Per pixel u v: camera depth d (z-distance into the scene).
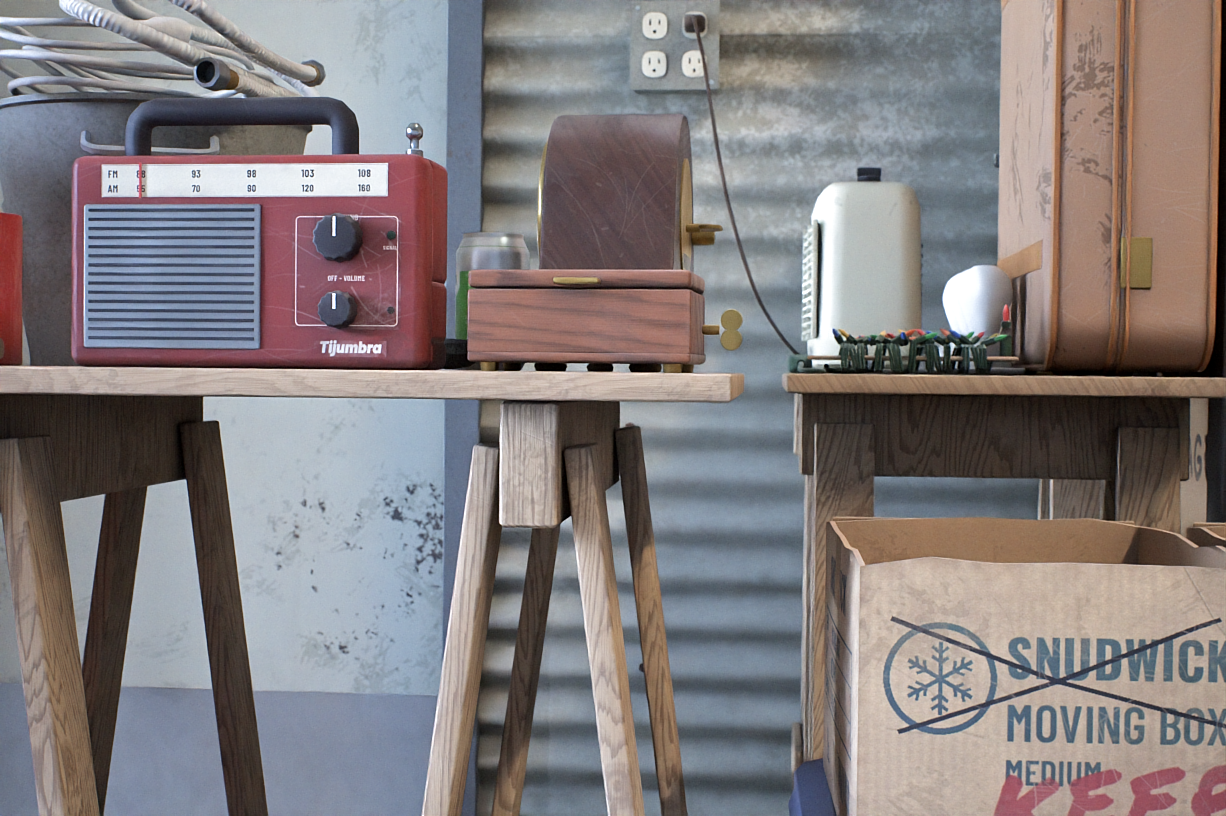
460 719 1.170
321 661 2.605
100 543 1.583
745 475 2.381
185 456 1.574
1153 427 1.715
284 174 1.158
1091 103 1.661
